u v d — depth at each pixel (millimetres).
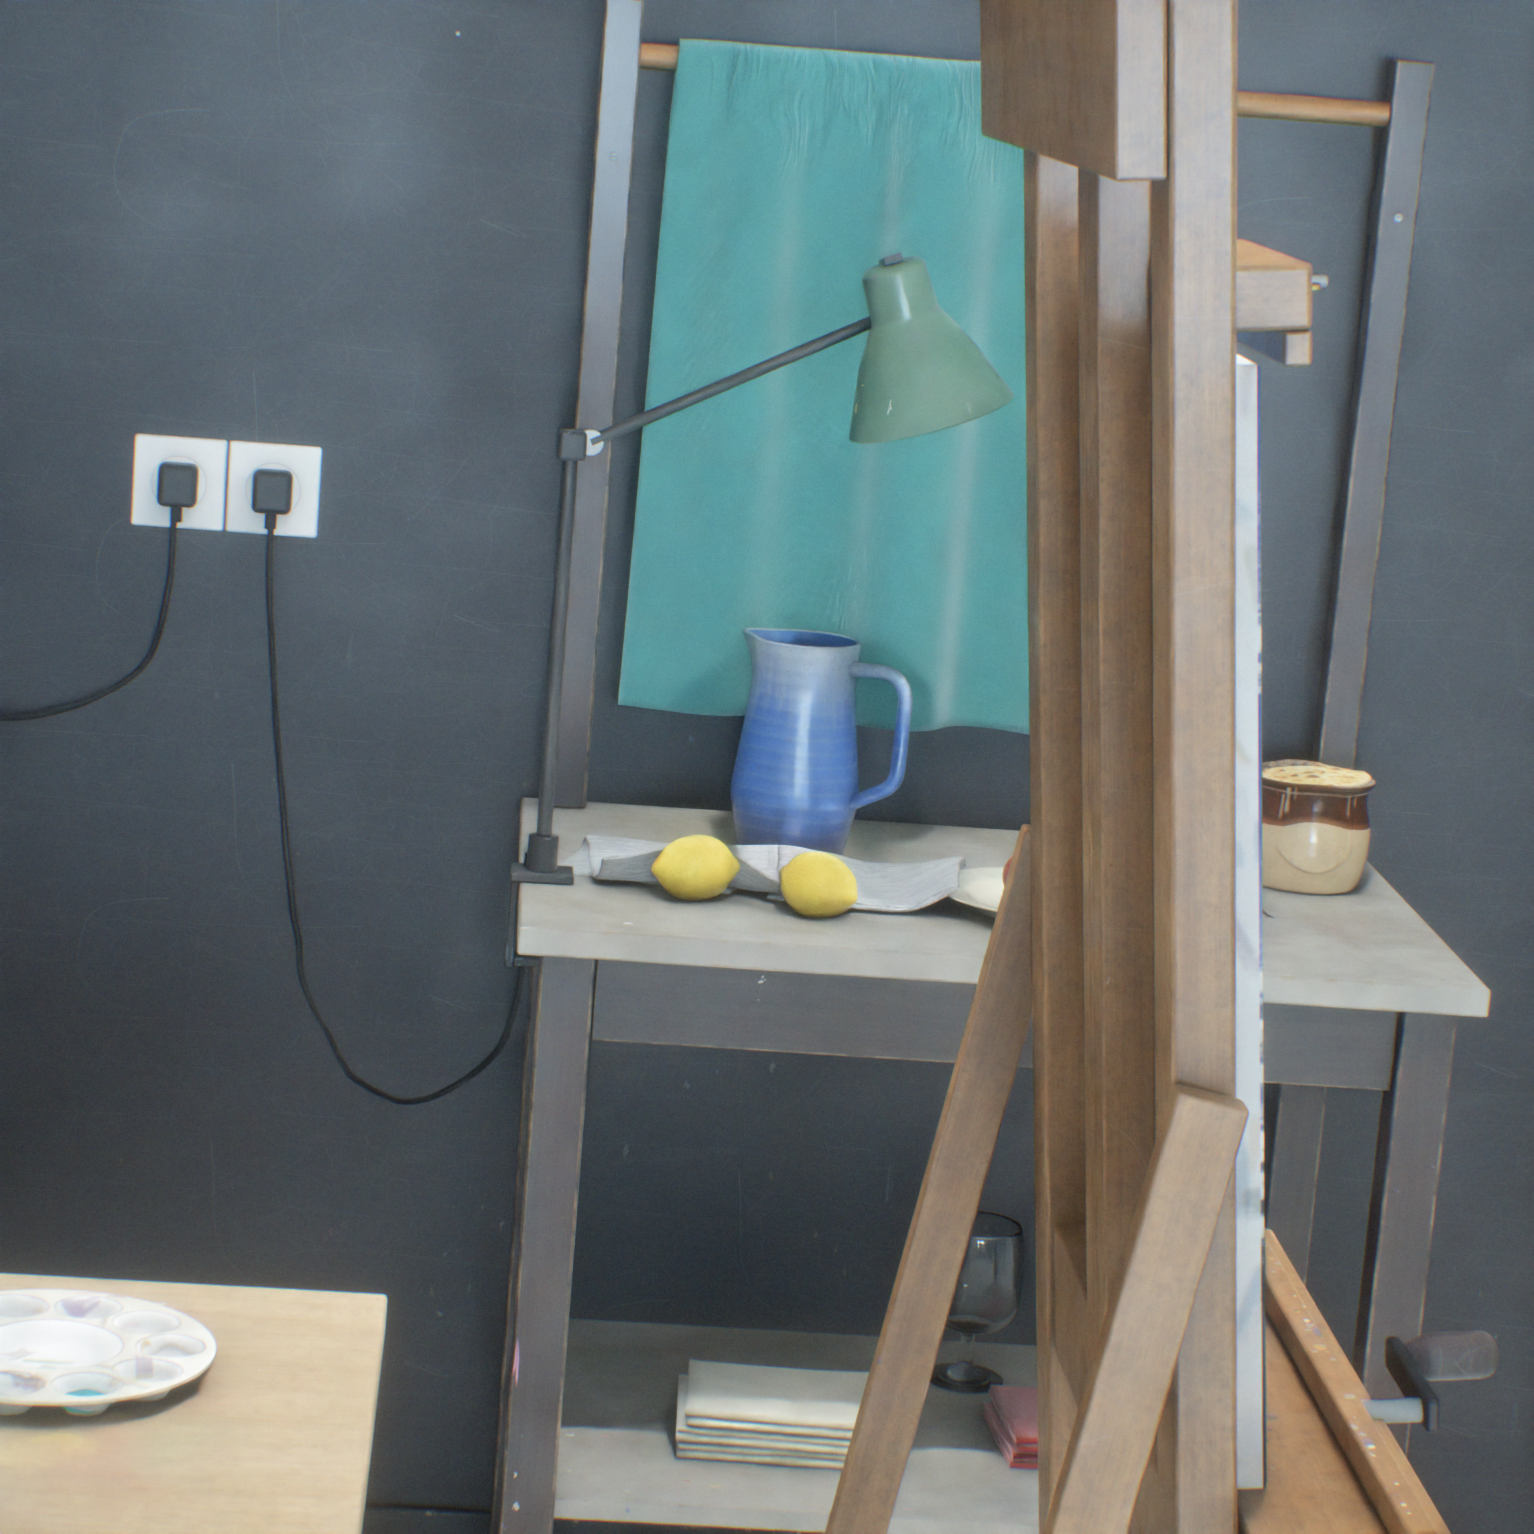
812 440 3616
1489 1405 3890
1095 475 1840
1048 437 2056
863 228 3576
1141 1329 1663
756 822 3464
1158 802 1679
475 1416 3831
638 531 3614
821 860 3281
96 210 3584
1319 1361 1861
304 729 3689
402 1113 3767
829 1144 3798
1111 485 1834
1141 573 1843
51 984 3723
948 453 3592
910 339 3263
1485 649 3739
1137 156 1592
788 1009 3244
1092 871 1899
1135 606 1846
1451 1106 3827
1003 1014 2177
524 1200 3251
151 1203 3770
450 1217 3790
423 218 3602
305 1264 3791
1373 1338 3317
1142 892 1873
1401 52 3625
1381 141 3604
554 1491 3302
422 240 3606
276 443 3635
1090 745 1891
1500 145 3647
